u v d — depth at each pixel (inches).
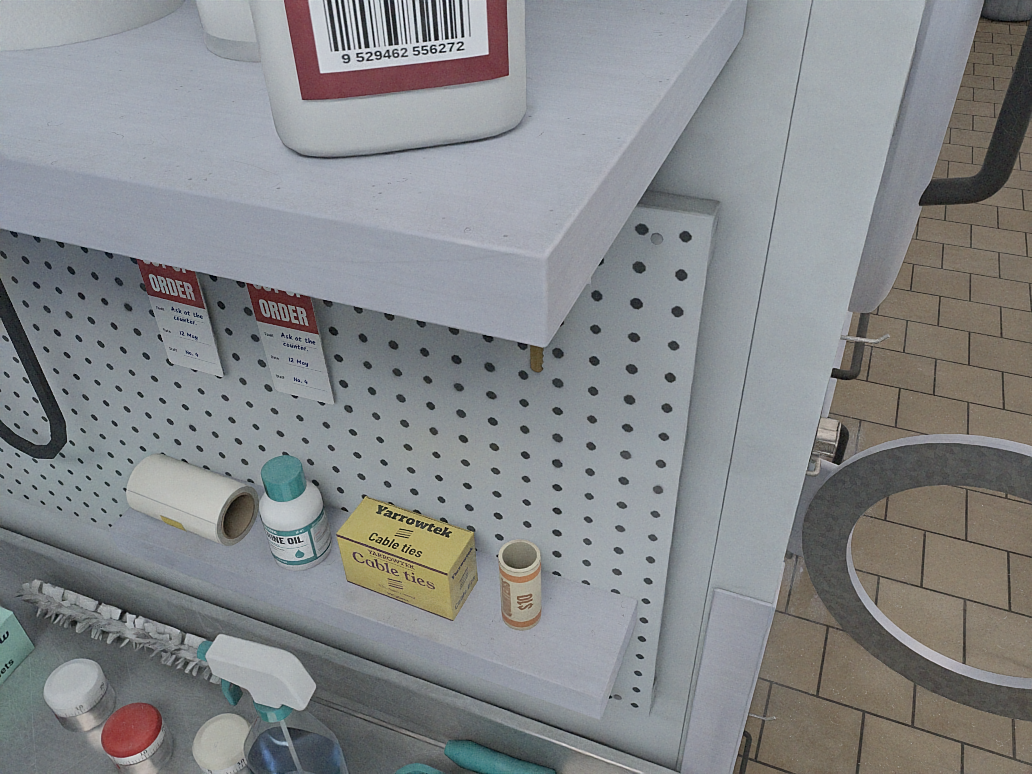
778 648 82.18
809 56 17.07
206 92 12.52
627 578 27.33
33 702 40.28
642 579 27.08
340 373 26.71
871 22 16.31
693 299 20.35
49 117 11.94
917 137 24.21
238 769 35.97
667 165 19.56
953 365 114.39
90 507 38.55
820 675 79.87
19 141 11.33
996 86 188.40
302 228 9.79
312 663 39.06
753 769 73.24
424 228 9.25
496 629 27.04
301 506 27.65
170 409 31.47
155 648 41.44
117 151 11.00
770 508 24.50
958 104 181.36
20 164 10.97
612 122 11.29
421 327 24.24
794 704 77.71
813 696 78.27
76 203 11.01
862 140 17.64
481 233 9.13
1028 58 22.66
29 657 42.17
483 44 10.05
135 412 32.48
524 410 24.64
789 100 17.71
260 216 9.93
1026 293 126.86
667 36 13.87
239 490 29.31
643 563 26.61
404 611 27.66
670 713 32.46
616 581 27.63
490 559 29.19
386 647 37.72
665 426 23.00
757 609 27.04
